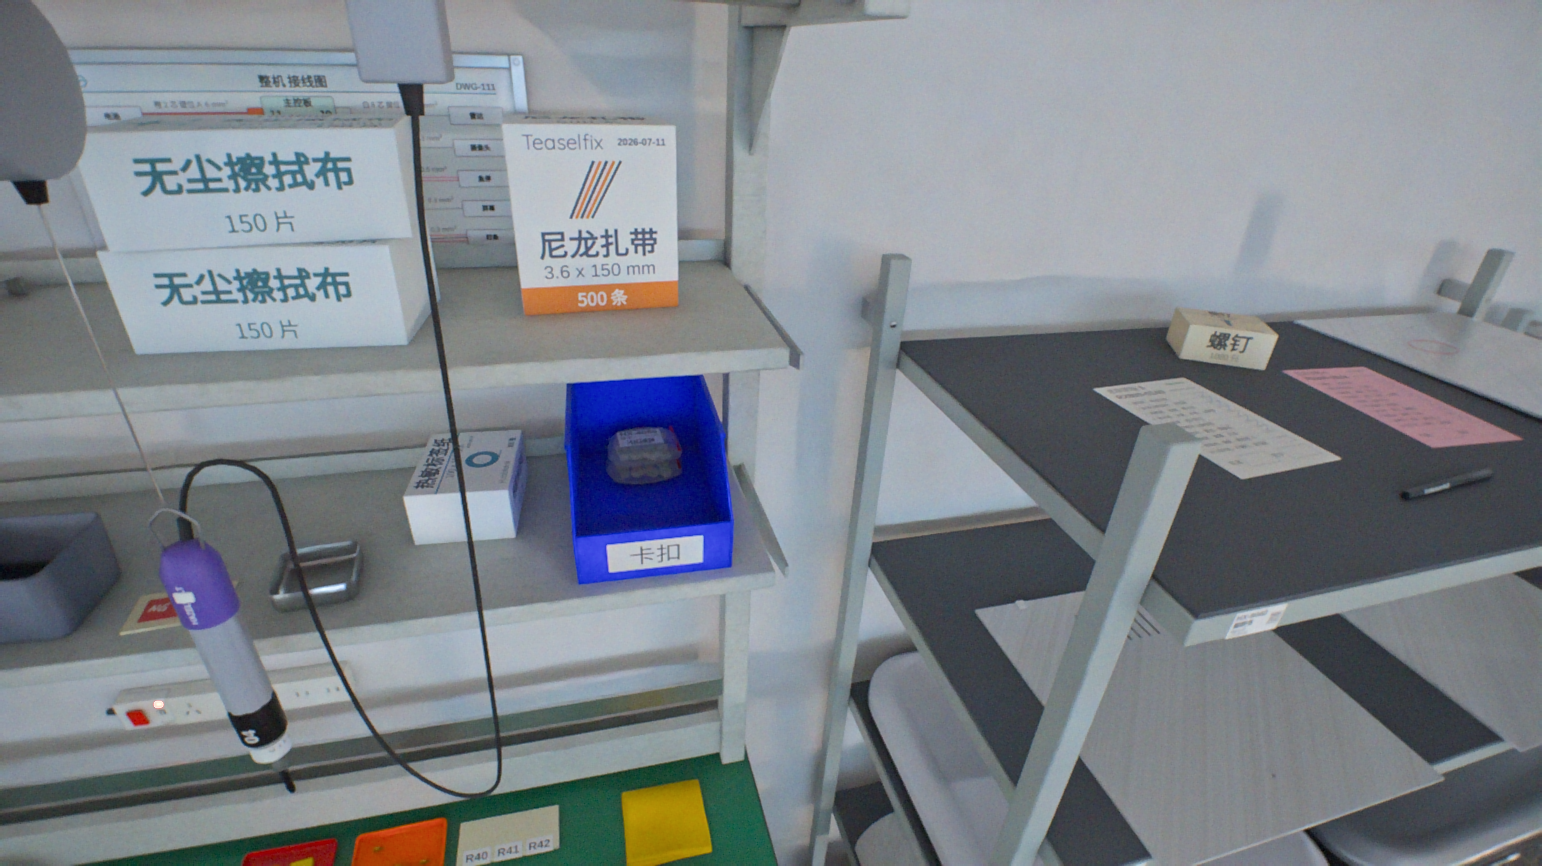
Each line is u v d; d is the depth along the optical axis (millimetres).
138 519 723
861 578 1109
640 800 1123
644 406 863
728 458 895
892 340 916
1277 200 1061
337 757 990
